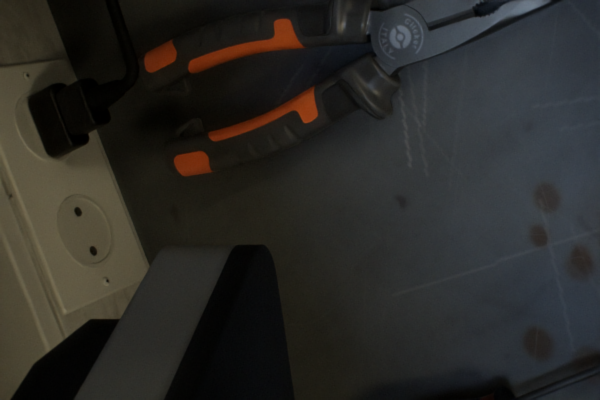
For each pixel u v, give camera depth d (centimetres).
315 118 43.4
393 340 46.3
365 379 47.5
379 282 46.0
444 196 43.6
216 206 49.7
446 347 45.0
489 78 41.5
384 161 44.7
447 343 45.0
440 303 44.7
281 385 7.0
